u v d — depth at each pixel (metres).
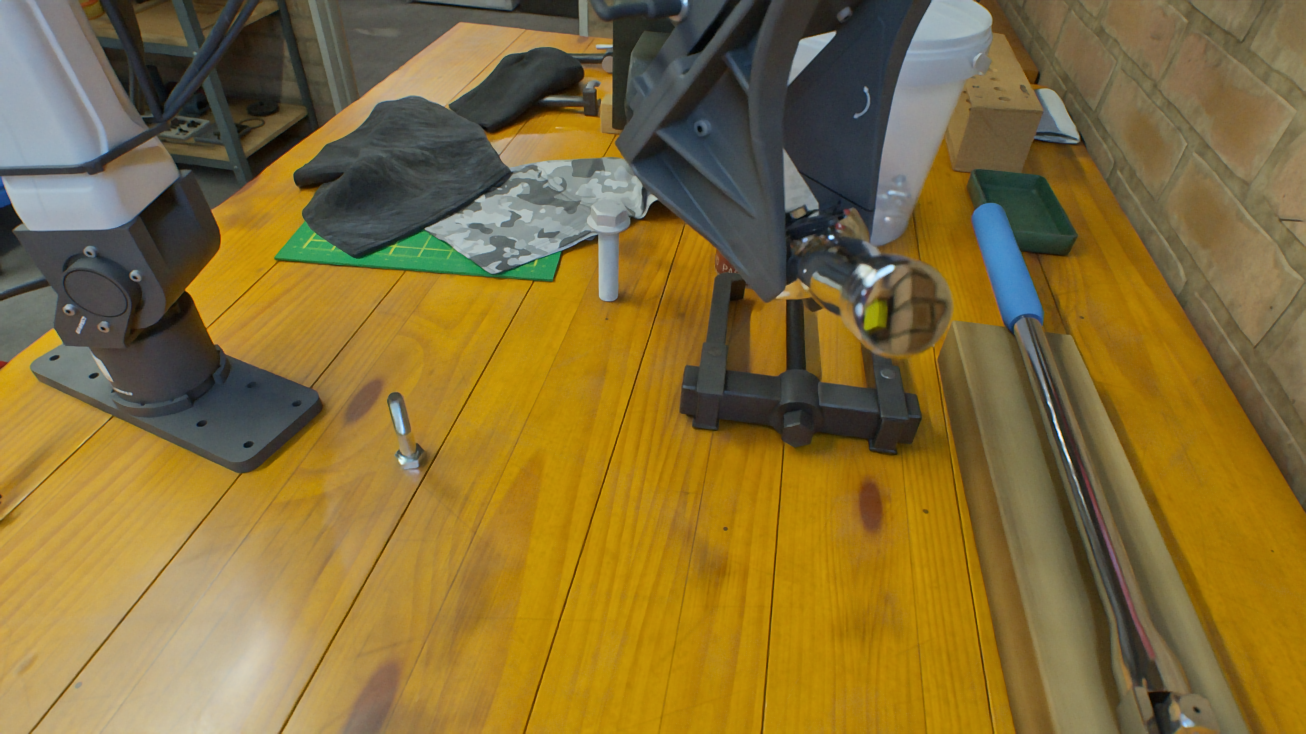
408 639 0.371
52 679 0.350
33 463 0.447
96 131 0.362
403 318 0.569
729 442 0.483
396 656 0.364
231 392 0.486
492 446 0.472
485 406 0.499
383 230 0.651
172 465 0.450
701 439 0.484
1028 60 1.096
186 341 0.457
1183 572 0.420
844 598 0.398
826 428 0.482
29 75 0.334
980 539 0.421
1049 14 1.075
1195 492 0.465
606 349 0.550
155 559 0.401
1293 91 0.539
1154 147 0.720
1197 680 0.330
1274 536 0.441
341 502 0.434
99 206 0.369
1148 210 0.715
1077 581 0.366
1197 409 0.525
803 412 0.468
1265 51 0.576
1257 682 0.371
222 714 0.340
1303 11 0.541
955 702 0.358
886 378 0.487
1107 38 0.870
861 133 0.307
